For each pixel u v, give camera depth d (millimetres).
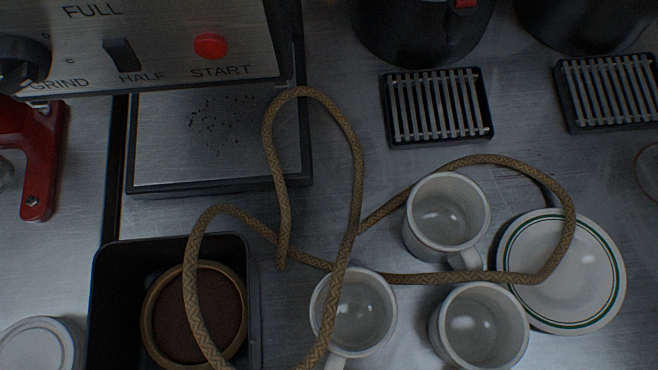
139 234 561
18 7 269
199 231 446
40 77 305
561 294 527
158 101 572
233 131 557
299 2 590
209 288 508
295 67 589
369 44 626
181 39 307
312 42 649
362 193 563
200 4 279
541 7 605
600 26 578
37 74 292
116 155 663
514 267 527
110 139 650
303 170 543
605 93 615
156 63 328
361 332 511
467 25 460
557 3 581
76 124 655
